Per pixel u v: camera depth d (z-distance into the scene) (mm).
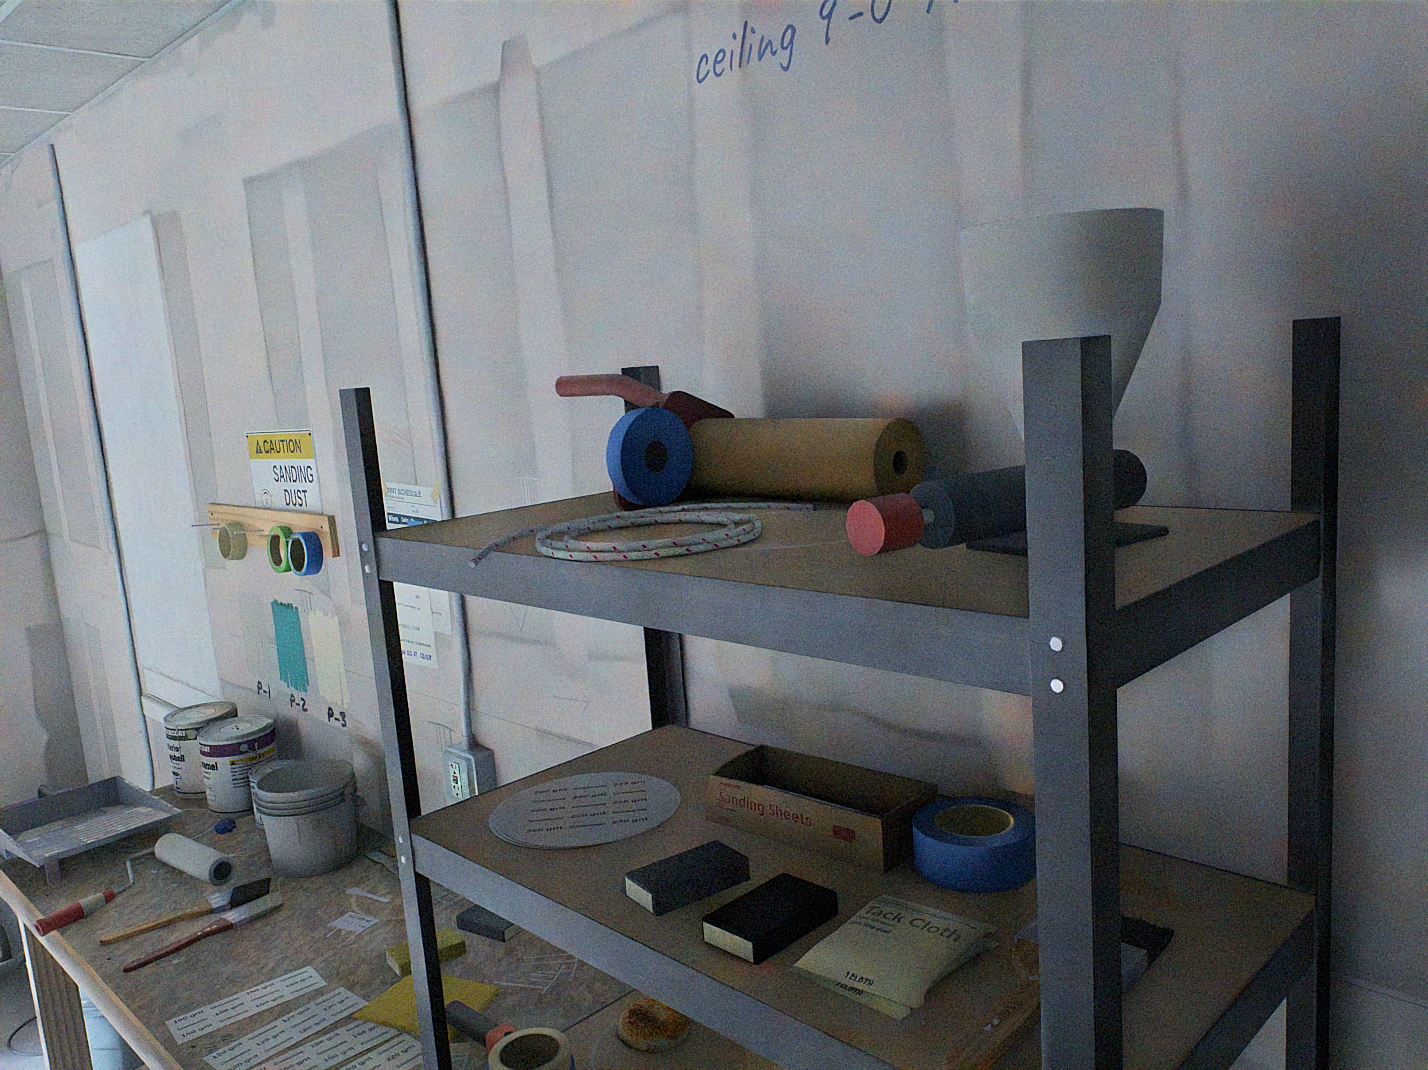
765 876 1157
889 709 1376
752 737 1558
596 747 1826
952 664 736
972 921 1014
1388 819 990
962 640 728
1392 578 956
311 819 2232
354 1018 1740
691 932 1055
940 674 745
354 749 2485
